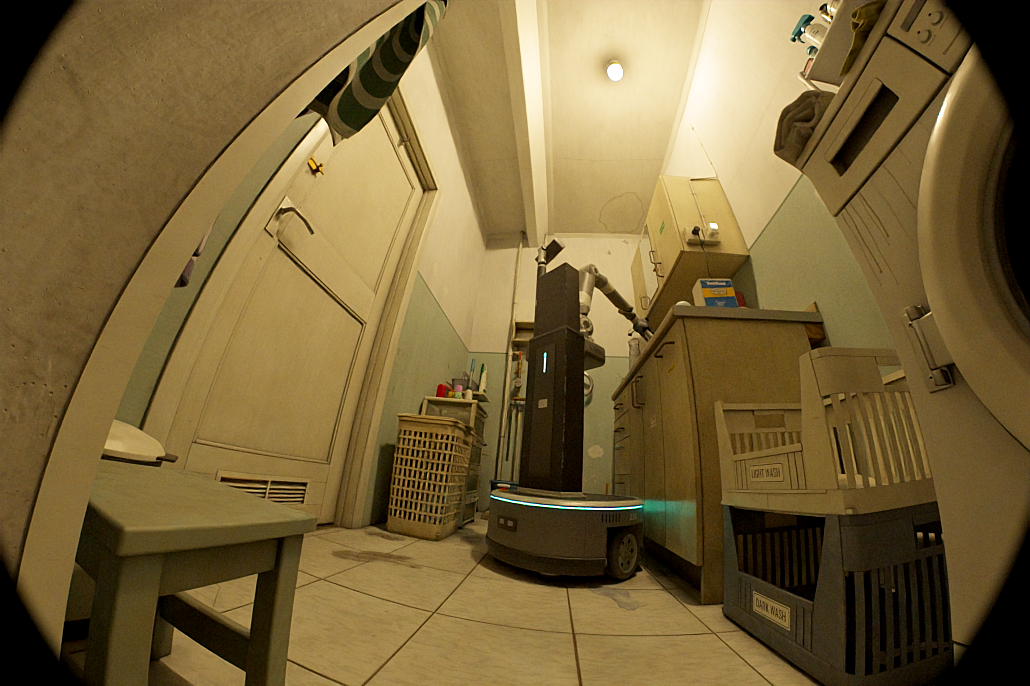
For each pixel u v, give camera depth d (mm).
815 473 366
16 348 64
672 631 483
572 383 1161
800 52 739
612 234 3253
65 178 76
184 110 127
